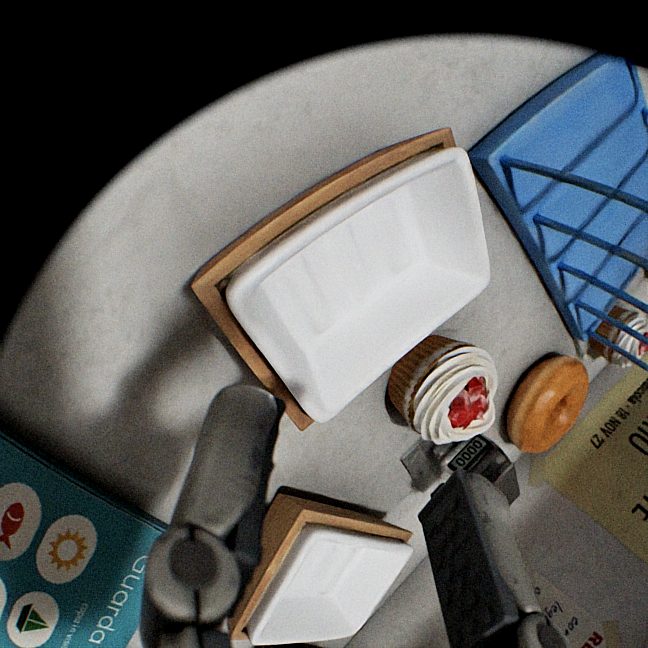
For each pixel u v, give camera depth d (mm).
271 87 90
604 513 472
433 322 202
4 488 107
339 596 350
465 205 163
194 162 98
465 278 204
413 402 266
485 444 340
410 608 481
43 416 117
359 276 178
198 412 188
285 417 235
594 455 492
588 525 472
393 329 198
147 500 192
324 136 128
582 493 482
